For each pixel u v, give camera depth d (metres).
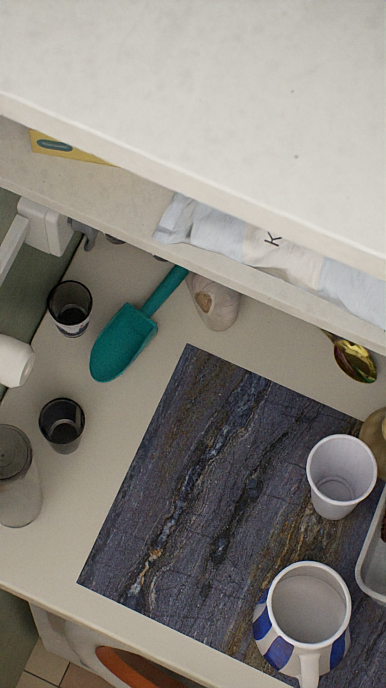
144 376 1.813
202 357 1.820
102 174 1.383
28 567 1.741
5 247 1.581
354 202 0.644
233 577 1.738
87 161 1.386
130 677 2.262
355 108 0.658
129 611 1.726
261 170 0.649
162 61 0.665
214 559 1.744
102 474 1.776
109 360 1.806
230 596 1.731
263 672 1.705
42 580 1.737
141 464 1.778
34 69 0.663
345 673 1.705
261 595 1.696
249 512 1.761
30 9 0.672
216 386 1.809
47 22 0.670
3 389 1.804
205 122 0.656
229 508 1.763
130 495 1.767
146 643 1.715
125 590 1.732
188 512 1.761
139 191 1.378
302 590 1.726
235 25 0.670
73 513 1.761
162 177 0.661
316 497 1.703
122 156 0.661
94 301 1.843
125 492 1.768
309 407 1.801
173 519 1.758
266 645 1.675
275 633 1.631
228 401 1.803
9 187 1.390
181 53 0.666
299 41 0.668
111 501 1.766
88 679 2.603
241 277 1.352
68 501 1.765
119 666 2.239
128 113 0.657
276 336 1.830
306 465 1.779
